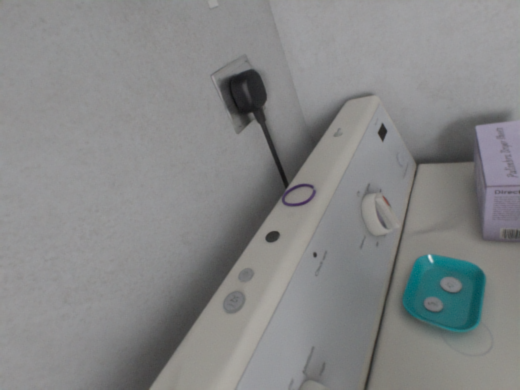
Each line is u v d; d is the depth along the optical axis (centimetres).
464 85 52.4
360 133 47.6
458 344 32.6
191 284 44.9
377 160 48.8
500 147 41.0
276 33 62.8
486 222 39.6
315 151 47.0
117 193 35.1
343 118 53.4
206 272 47.4
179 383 23.1
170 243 41.5
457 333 33.5
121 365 36.0
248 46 55.0
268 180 61.5
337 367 30.3
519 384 28.0
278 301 27.4
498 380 28.8
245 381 22.9
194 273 45.3
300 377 26.7
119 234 35.4
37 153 28.5
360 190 42.5
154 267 39.5
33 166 28.3
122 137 35.5
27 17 27.7
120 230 35.5
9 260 27.0
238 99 50.4
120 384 35.9
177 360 24.9
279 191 65.2
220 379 22.2
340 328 32.1
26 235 28.0
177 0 41.6
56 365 30.2
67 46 30.4
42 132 28.8
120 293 35.7
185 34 42.9
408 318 36.9
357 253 37.9
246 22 54.4
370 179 45.4
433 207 50.2
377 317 37.8
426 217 49.0
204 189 46.7
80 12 31.4
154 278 39.5
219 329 25.8
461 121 56.4
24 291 27.9
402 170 55.1
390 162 52.2
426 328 35.1
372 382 32.8
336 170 40.4
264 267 30.0
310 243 32.2
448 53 50.5
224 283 30.4
